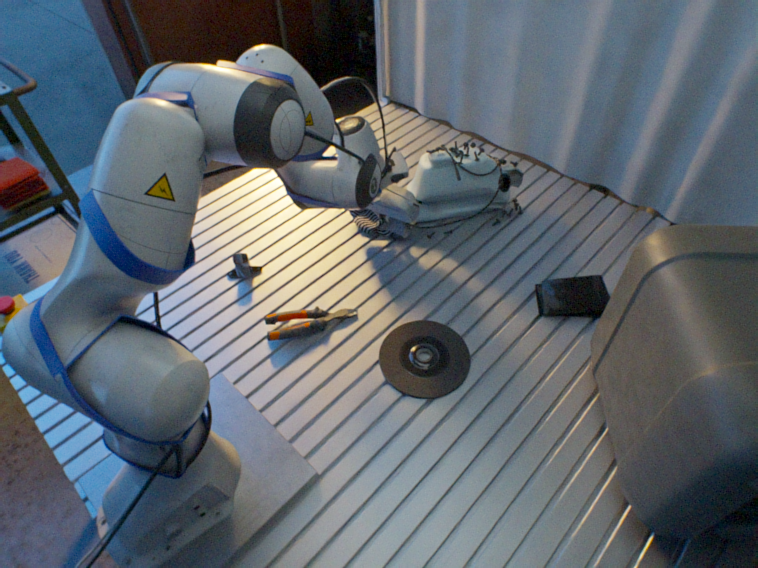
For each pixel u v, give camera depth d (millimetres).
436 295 1072
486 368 943
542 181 1332
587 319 1013
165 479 671
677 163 1136
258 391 928
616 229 1193
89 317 532
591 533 742
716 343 564
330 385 931
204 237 1230
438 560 725
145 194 489
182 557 725
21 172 1742
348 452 854
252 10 2768
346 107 3140
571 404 886
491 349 972
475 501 781
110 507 708
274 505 770
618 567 711
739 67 944
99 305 536
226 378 930
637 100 1125
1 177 1726
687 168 1116
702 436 544
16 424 1720
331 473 818
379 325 1023
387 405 899
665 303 639
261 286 1110
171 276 526
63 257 2066
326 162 956
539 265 1121
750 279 616
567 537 751
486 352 968
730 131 1011
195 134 518
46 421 903
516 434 852
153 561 715
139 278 506
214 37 2680
